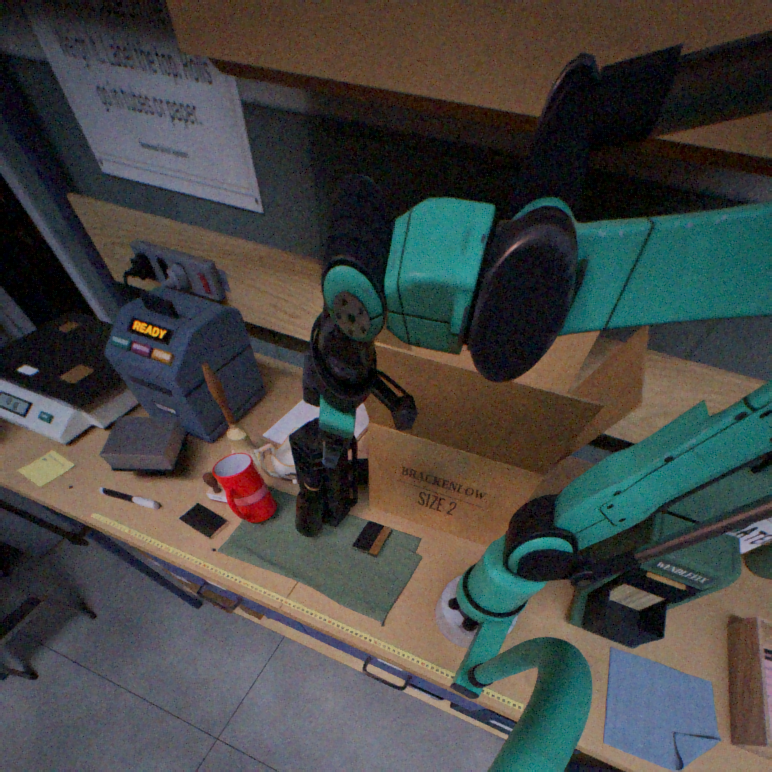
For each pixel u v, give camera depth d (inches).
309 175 17.90
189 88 16.91
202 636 54.25
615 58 8.33
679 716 16.48
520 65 8.95
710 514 13.83
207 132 18.07
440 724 49.90
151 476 21.90
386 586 18.87
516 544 10.10
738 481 12.65
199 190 20.56
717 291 4.83
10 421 22.99
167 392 20.08
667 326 17.08
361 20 9.37
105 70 17.66
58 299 98.22
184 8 10.50
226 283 23.62
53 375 22.34
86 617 54.76
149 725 47.94
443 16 8.82
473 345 5.55
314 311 22.75
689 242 4.49
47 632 53.33
